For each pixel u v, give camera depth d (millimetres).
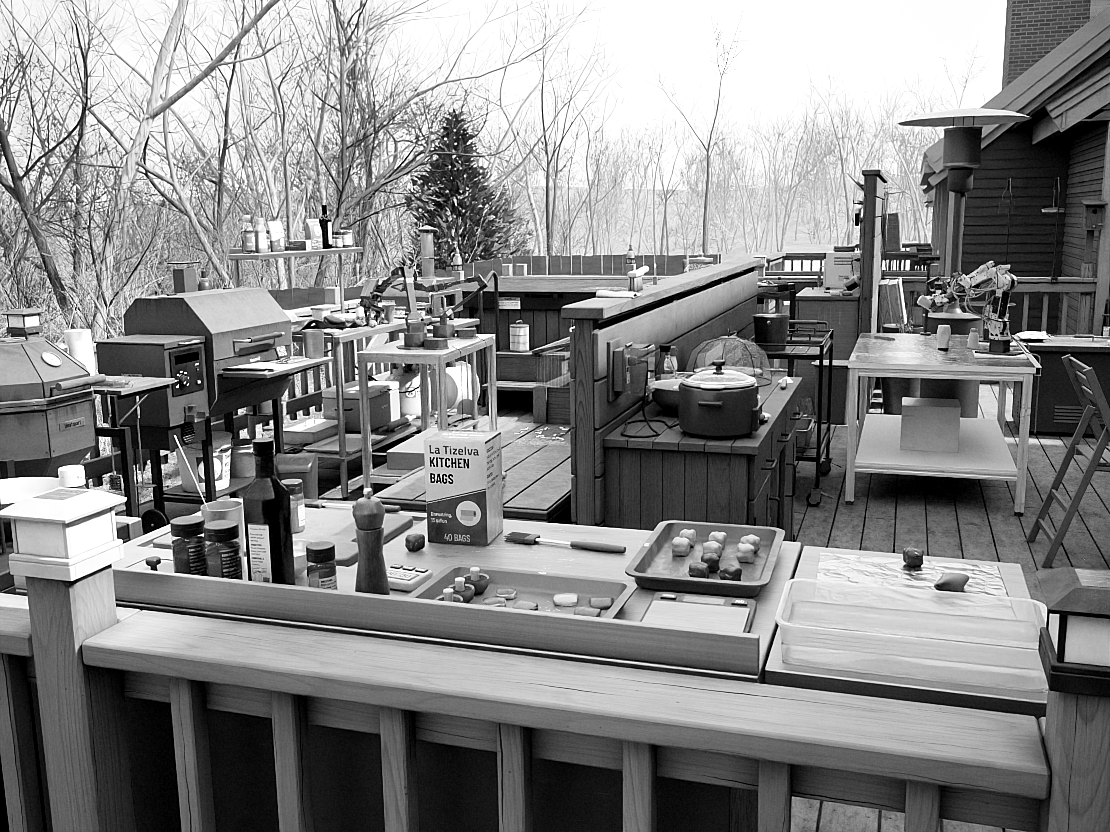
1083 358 7055
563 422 4634
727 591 1711
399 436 6378
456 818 1612
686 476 3117
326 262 21219
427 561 1916
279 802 1570
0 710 1713
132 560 1947
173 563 1750
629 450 3157
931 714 1305
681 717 1307
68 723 1603
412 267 5838
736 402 3067
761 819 1339
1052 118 9340
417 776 1620
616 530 2088
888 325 8898
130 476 4189
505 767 1440
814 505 5555
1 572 2046
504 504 3329
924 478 6131
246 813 1736
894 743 1235
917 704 1332
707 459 3088
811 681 1428
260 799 1722
